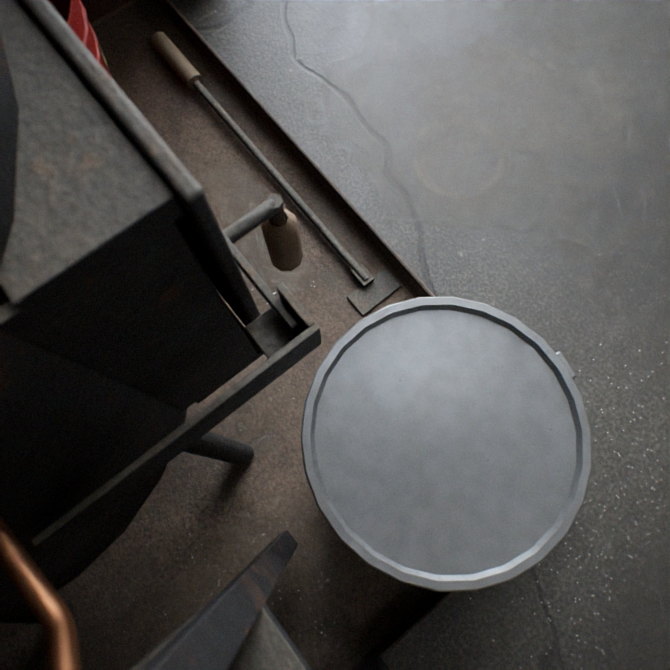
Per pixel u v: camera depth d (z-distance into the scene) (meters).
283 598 0.561
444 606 0.563
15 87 0.205
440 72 0.737
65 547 0.317
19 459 0.223
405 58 0.743
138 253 0.207
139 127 0.195
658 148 0.707
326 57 0.743
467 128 0.714
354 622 0.555
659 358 0.633
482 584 0.388
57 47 0.213
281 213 0.323
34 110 0.202
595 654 0.552
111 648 0.548
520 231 0.676
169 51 0.712
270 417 0.610
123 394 0.302
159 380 0.329
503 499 0.408
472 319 0.445
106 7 0.746
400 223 0.678
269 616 0.280
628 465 0.601
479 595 0.566
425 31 0.755
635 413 0.616
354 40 0.751
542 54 0.746
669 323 0.645
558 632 0.557
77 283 0.196
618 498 0.592
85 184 0.194
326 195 0.682
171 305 0.260
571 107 0.723
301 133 0.711
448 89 0.730
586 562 0.575
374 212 0.682
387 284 0.648
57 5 0.627
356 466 0.414
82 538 0.333
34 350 0.212
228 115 0.696
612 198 0.688
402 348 0.438
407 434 0.420
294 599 0.561
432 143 0.708
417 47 0.748
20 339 0.202
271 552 0.397
